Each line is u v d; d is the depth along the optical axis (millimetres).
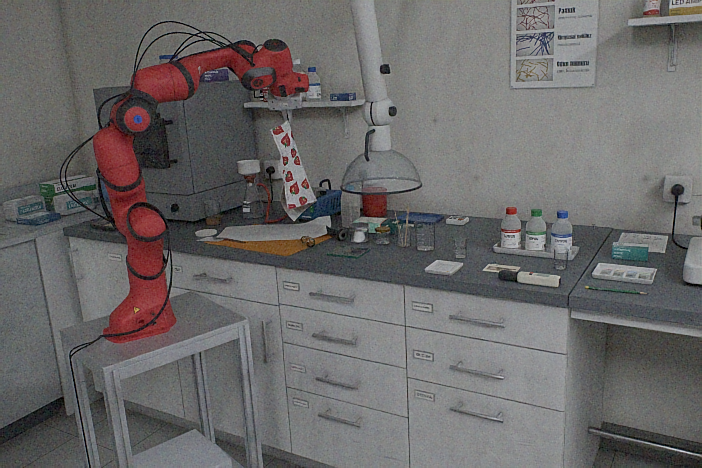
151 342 1912
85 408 2109
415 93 2598
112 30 3372
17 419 2779
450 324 1948
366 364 2151
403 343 2053
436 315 1965
